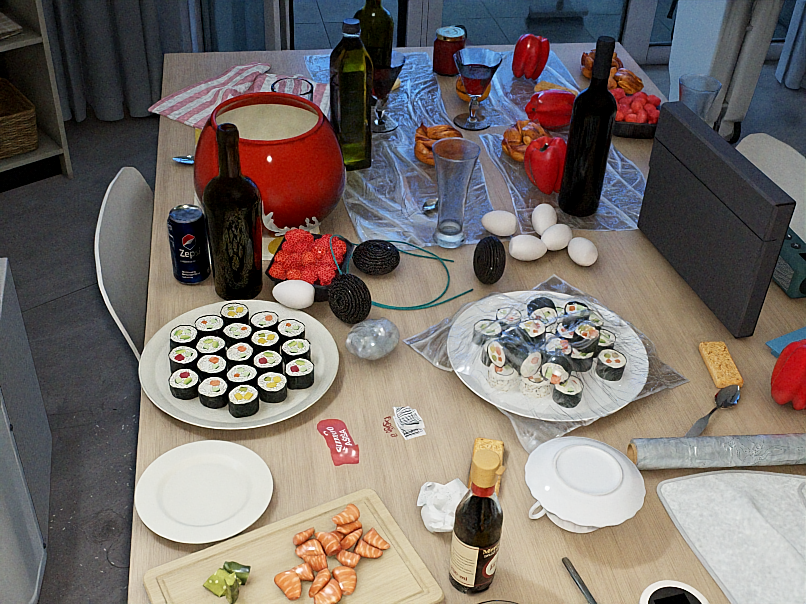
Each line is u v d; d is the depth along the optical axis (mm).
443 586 1144
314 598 1103
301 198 1619
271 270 1546
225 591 1105
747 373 1473
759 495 1275
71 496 2206
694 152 1553
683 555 1196
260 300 1531
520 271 1658
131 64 3514
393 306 1561
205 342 1424
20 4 3026
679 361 1489
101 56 3458
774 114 3931
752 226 1436
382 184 1866
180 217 1529
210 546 1175
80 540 2110
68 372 2533
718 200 1509
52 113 3172
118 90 3563
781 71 4132
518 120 1995
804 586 1153
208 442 1290
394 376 1433
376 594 1117
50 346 2611
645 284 1645
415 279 1627
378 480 1271
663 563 1185
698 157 1545
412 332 1516
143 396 1376
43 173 3274
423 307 1563
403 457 1305
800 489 1284
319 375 1413
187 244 1534
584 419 1352
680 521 1235
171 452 1273
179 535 1167
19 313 2080
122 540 2115
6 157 3145
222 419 1334
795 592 1152
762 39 3395
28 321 2689
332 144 1656
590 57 2283
